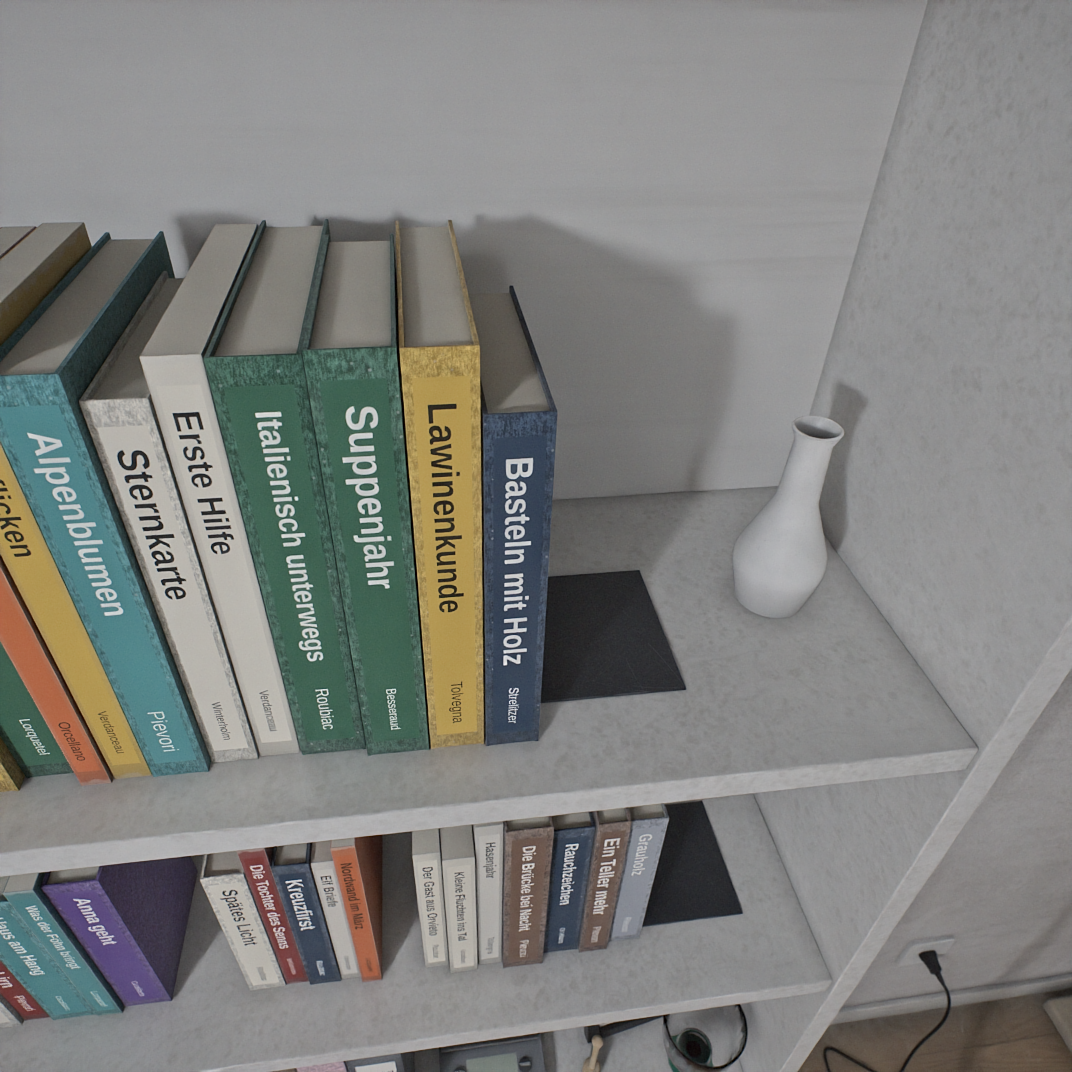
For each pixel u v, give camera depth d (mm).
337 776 447
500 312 423
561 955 688
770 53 481
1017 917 1457
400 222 513
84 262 392
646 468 664
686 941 700
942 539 494
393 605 387
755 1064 868
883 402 547
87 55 435
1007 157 420
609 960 686
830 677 516
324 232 428
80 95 446
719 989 669
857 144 522
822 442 476
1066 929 1529
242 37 439
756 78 488
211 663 403
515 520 363
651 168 513
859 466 582
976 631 469
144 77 445
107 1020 639
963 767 483
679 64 478
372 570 372
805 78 492
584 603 564
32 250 366
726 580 591
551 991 664
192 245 504
